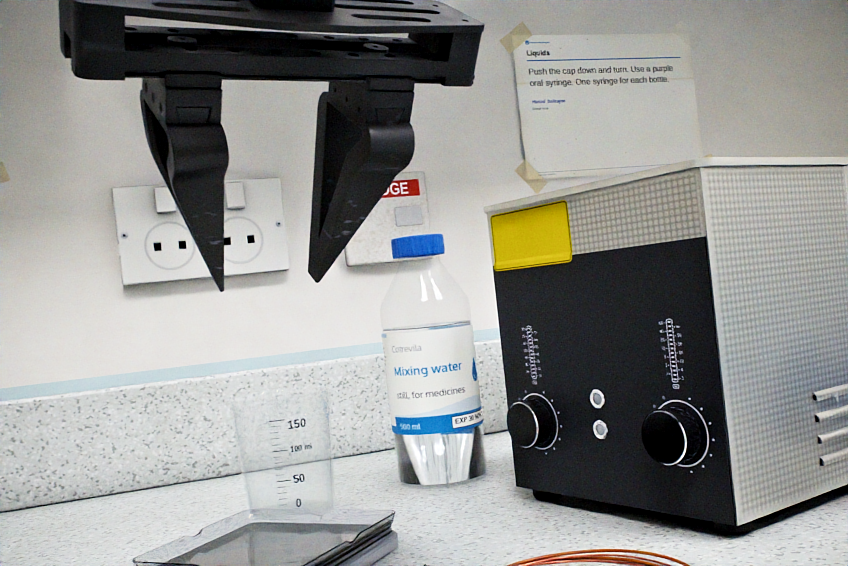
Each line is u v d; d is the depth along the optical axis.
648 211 0.468
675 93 0.949
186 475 0.760
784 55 0.996
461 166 0.874
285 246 0.806
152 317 0.781
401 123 0.343
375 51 0.339
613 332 0.496
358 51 0.332
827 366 0.493
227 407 0.772
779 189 0.476
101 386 0.767
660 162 0.941
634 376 0.486
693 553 0.432
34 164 0.754
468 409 0.643
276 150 0.818
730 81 0.973
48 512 0.698
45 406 0.727
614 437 0.503
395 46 0.354
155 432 0.753
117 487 0.743
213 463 0.767
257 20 0.287
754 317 0.458
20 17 0.753
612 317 0.495
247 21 0.287
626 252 0.482
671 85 0.947
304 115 0.826
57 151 0.760
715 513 0.451
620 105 0.928
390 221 0.838
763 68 0.987
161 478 0.754
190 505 0.668
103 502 0.715
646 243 0.472
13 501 0.718
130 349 0.775
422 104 0.862
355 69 0.324
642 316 0.478
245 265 0.795
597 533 0.483
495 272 0.575
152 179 0.783
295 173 0.823
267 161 0.815
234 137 0.806
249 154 0.810
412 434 0.640
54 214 0.758
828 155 1.012
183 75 0.297
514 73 0.893
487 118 0.883
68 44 0.299
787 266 0.476
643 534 0.472
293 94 0.824
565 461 0.538
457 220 0.871
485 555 0.464
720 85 0.969
